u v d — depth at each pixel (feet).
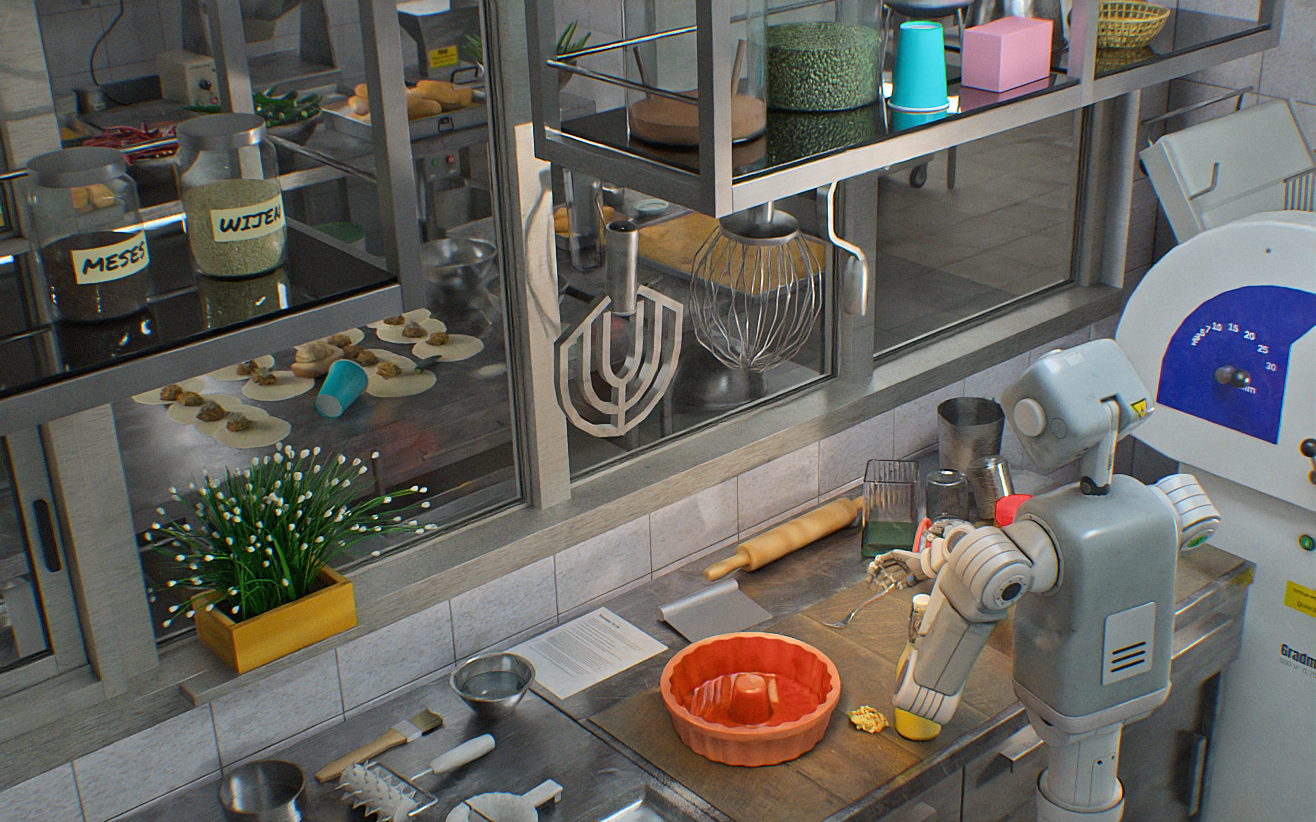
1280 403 9.043
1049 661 7.051
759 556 9.298
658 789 7.632
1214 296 9.162
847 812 7.448
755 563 9.288
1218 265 9.087
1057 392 6.721
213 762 7.834
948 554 7.548
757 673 8.343
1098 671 6.996
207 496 7.444
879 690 8.270
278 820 7.406
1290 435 9.063
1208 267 9.140
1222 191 9.650
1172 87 11.237
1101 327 11.621
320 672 8.083
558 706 8.244
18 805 7.231
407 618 8.335
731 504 9.661
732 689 8.227
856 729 7.984
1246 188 9.777
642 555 9.306
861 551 9.486
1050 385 6.732
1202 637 9.002
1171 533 6.927
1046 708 7.133
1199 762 9.784
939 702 7.217
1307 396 8.911
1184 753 9.812
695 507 9.468
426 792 7.508
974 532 6.903
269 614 7.615
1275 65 10.618
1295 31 10.446
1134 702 7.144
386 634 8.279
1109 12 9.246
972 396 10.878
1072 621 6.897
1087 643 6.914
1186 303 9.319
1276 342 8.949
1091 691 7.018
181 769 7.728
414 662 8.455
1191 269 9.227
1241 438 9.309
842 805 7.474
